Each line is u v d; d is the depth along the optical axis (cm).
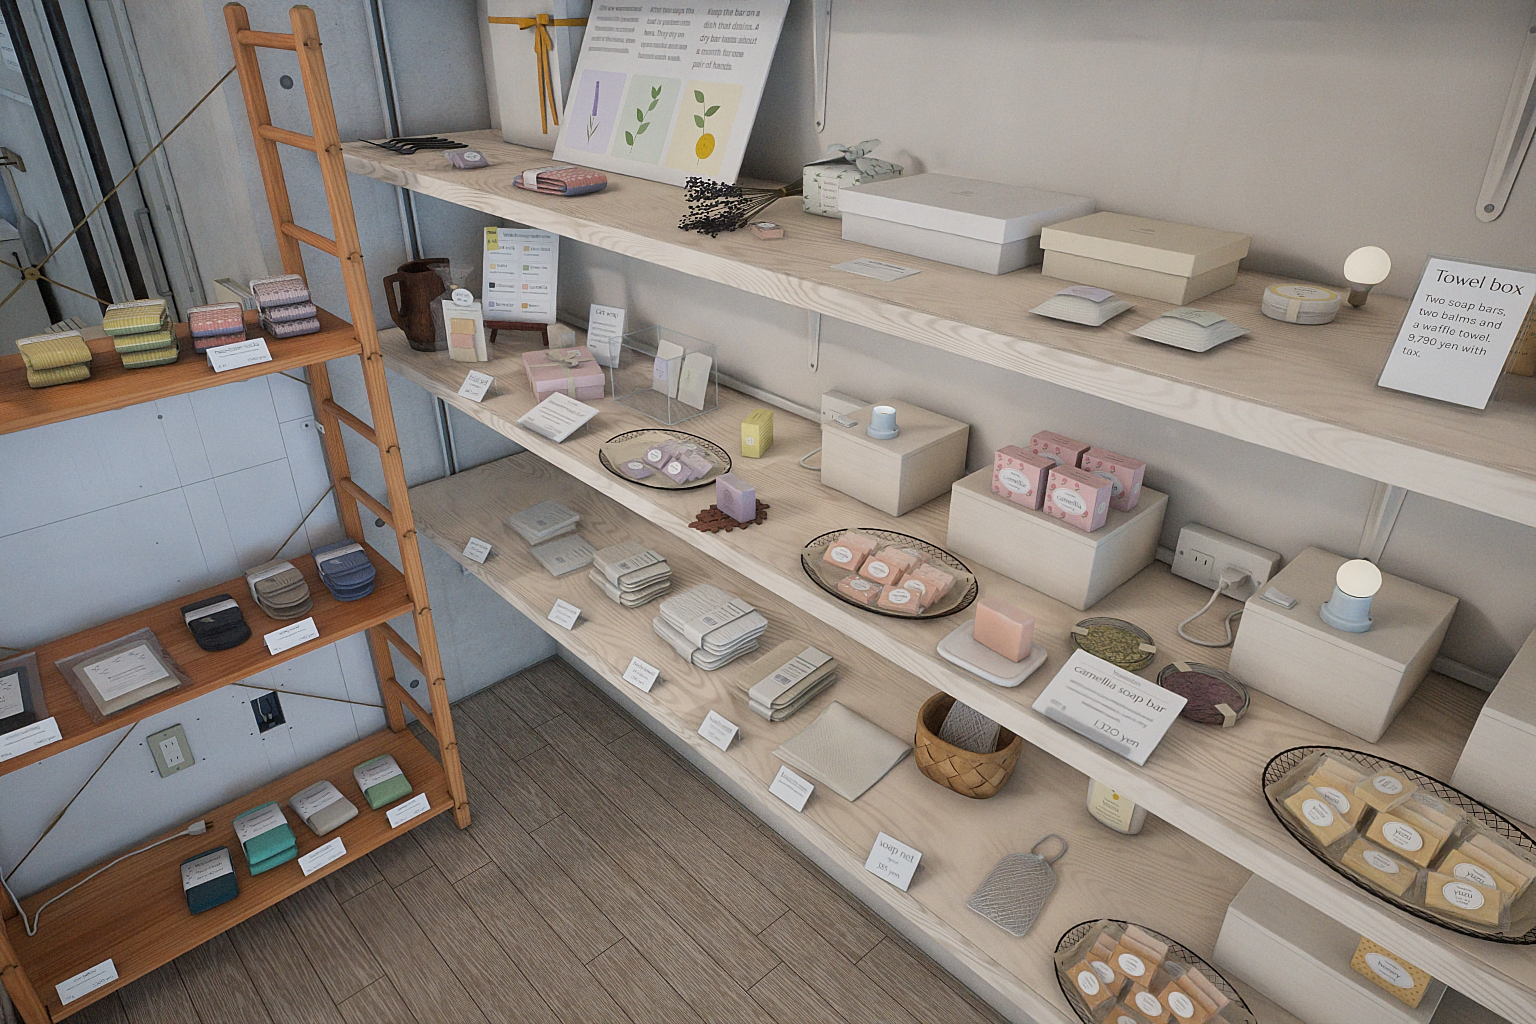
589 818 242.2
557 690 286.3
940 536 141.3
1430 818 90.3
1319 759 99.3
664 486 152.1
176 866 215.1
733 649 181.3
